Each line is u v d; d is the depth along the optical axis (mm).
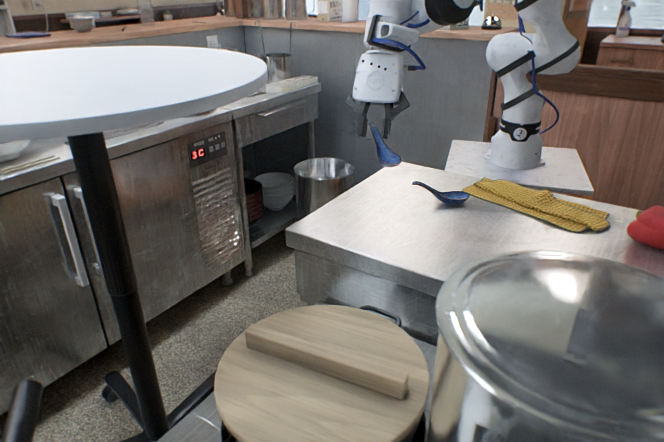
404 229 1027
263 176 2610
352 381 690
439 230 1022
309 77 2552
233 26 2579
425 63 2183
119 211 1106
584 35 3551
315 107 2402
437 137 2287
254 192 2283
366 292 976
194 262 1963
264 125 2123
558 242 973
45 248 1444
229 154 1989
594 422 368
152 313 1846
